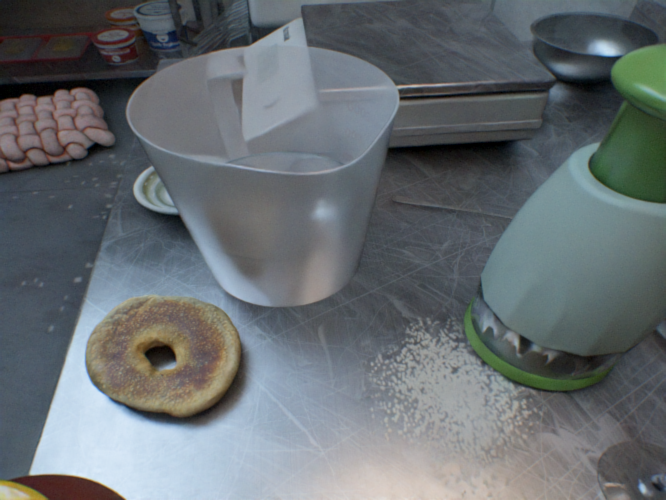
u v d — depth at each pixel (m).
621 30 0.652
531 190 0.481
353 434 0.310
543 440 0.305
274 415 0.320
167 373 0.318
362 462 0.298
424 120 0.489
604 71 0.590
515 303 0.284
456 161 0.518
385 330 0.366
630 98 0.192
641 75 0.191
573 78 0.617
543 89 0.481
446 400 0.325
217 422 0.317
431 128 0.497
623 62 0.202
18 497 0.140
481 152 0.529
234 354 0.328
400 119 0.486
